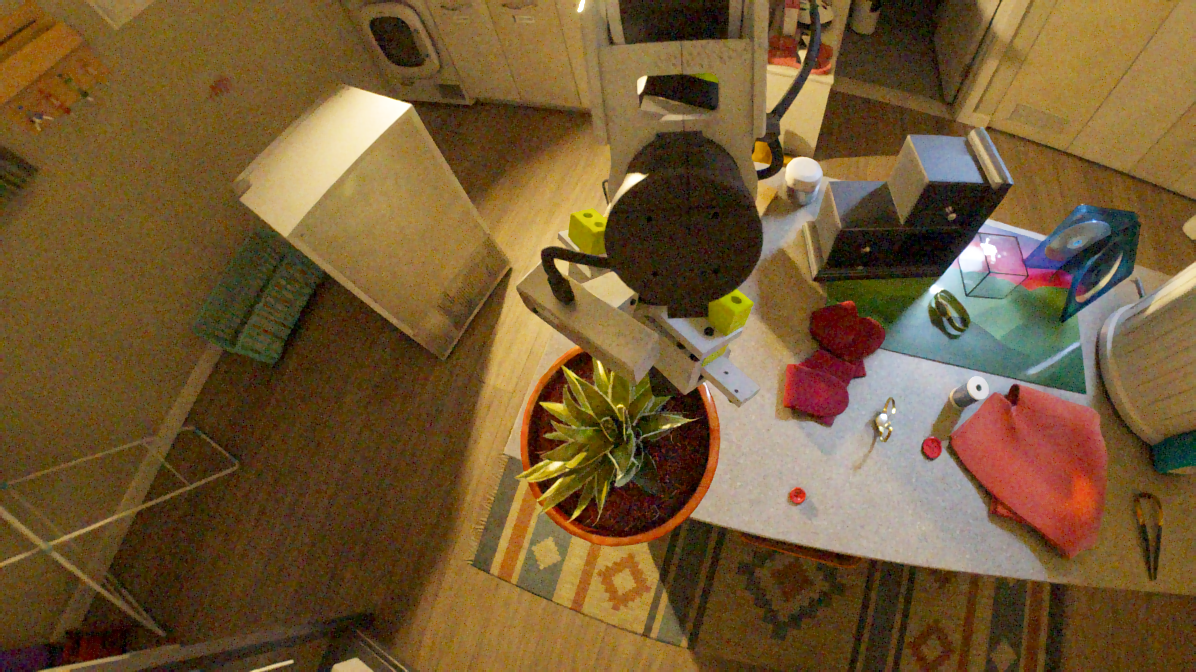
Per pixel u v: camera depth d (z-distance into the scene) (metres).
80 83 0.871
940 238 0.657
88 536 1.023
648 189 0.157
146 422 1.260
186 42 1.170
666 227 0.166
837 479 0.547
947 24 2.342
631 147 0.197
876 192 0.629
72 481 0.981
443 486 1.362
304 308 1.710
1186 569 0.433
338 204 0.952
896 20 2.749
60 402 0.948
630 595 1.205
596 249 0.309
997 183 0.501
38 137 0.800
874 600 1.172
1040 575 0.461
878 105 2.261
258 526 1.237
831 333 0.627
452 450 1.425
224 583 1.119
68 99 0.850
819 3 1.766
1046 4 1.526
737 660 1.105
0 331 0.771
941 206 0.559
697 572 1.240
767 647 1.121
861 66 2.443
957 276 0.689
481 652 1.102
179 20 1.118
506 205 1.955
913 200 0.559
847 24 2.692
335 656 0.945
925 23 2.750
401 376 1.558
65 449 0.962
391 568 1.213
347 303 1.720
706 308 0.192
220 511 1.249
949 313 0.636
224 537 1.202
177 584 1.091
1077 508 0.470
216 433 1.405
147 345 1.252
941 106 2.267
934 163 0.529
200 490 1.281
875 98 2.288
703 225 0.166
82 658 0.810
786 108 0.212
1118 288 0.672
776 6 2.002
